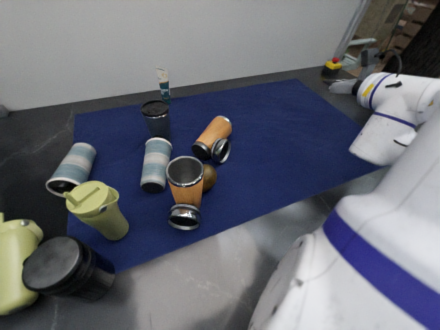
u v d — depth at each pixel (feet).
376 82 1.752
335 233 0.612
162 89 2.789
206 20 2.782
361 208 0.580
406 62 4.578
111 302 1.382
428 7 9.390
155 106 2.085
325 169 2.316
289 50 3.683
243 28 3.062
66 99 2.817
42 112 2.686
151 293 1.430
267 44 3.419
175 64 3.056
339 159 2.438
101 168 2.129
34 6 2.063
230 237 1.730
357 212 0.574
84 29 2.347
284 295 0.609
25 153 2.203
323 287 0.570
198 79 3.390
